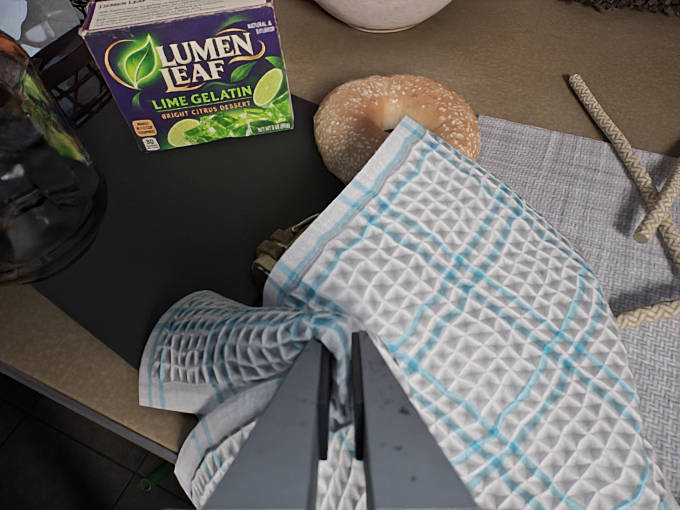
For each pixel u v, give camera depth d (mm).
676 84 286
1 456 1026
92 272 228
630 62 301
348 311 157
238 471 81
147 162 270
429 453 85
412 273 162
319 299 158
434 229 170
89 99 304
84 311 215
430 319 157
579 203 236
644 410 177
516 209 183
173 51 229
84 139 285
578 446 148
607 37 319
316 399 102
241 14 221
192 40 226
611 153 255
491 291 165
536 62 308
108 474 990
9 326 218
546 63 306
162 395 177
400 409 98
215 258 228
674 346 191
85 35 218
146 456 1006
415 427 92
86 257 233
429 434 90
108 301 217
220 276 221
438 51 322
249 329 147
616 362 159
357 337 131
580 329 163
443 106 248
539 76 299
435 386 155
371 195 171
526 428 151
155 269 226
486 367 155
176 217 244
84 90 310
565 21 333
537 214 189
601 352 160
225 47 231
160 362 179
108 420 190
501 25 335
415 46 327
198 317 174
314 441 93
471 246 171
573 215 232
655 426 174
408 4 294
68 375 202
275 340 137
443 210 174
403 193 173
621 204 234
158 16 220
